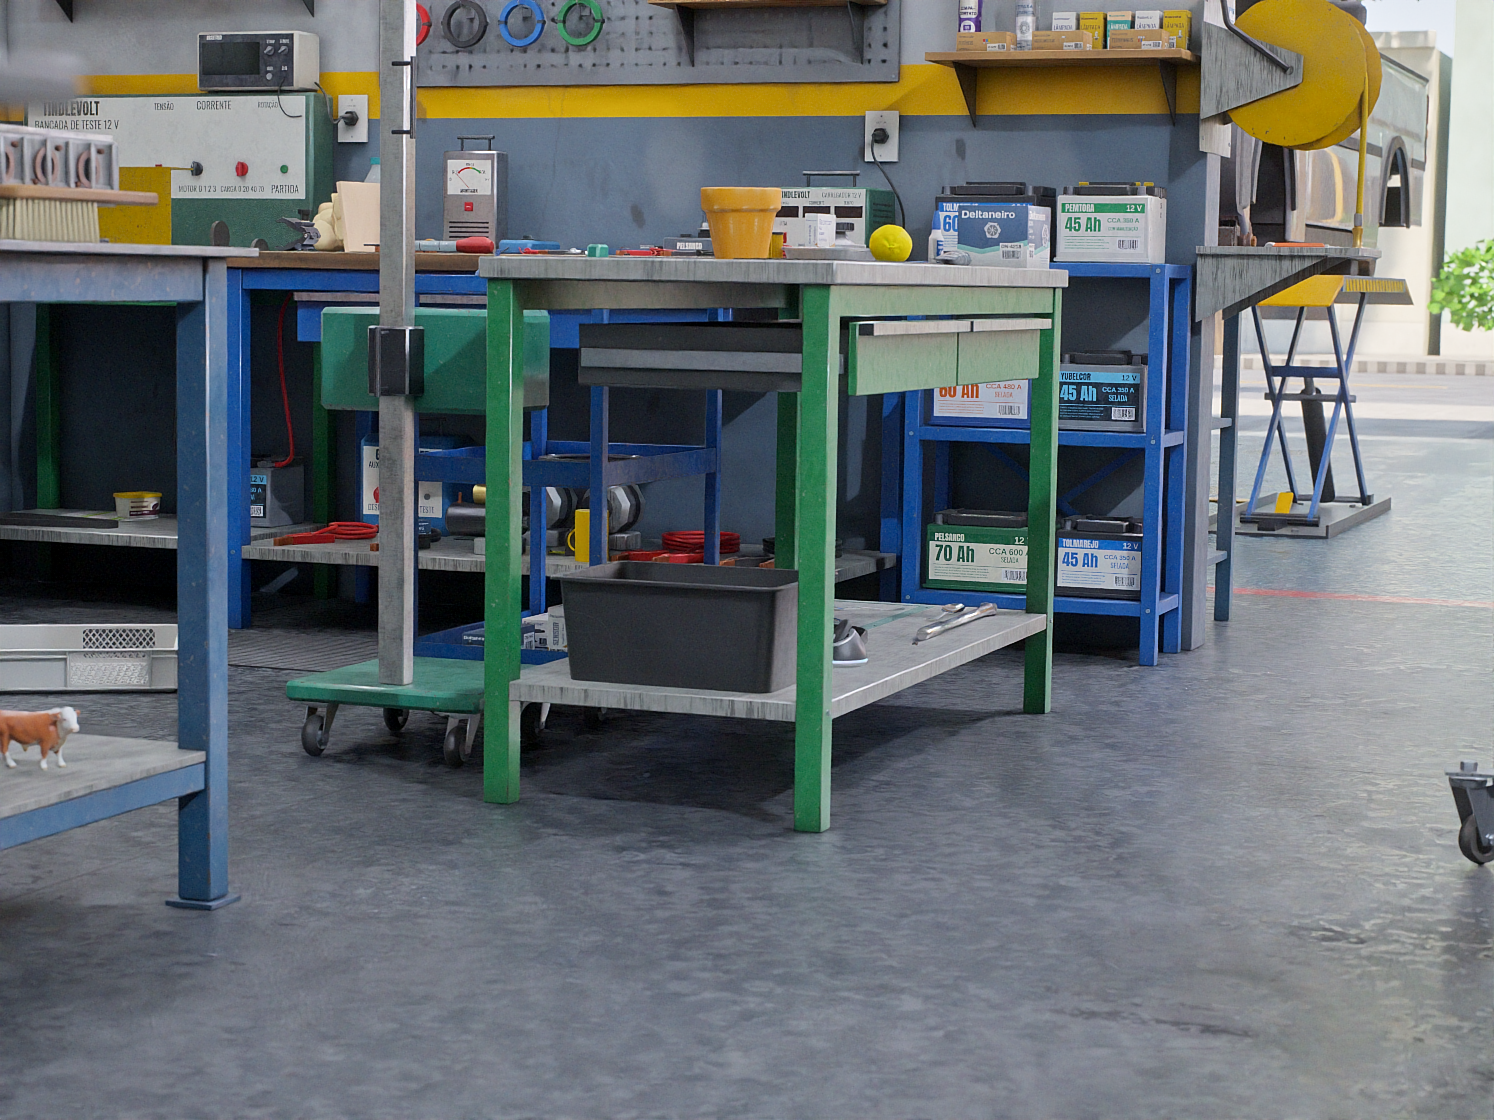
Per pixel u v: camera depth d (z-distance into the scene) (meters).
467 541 6.874
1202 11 6.432
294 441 7.386
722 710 4.367
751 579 4.677
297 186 7.169
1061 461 6.643
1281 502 10.031
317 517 7.307
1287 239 9.299
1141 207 6.261
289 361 7.371
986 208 5.366
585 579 4.474
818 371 4.259
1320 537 9.587
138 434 7.557
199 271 3.653
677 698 4.393
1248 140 8.464
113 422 7.582
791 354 4.428
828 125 6.779
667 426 6.999
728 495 6.956
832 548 4.309
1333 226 10.089
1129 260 6.278
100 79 7.504
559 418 7.104
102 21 7.486
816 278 4.237
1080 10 6.533
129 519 7.296
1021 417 6.403
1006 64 6.520
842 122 6.766
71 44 7.527
